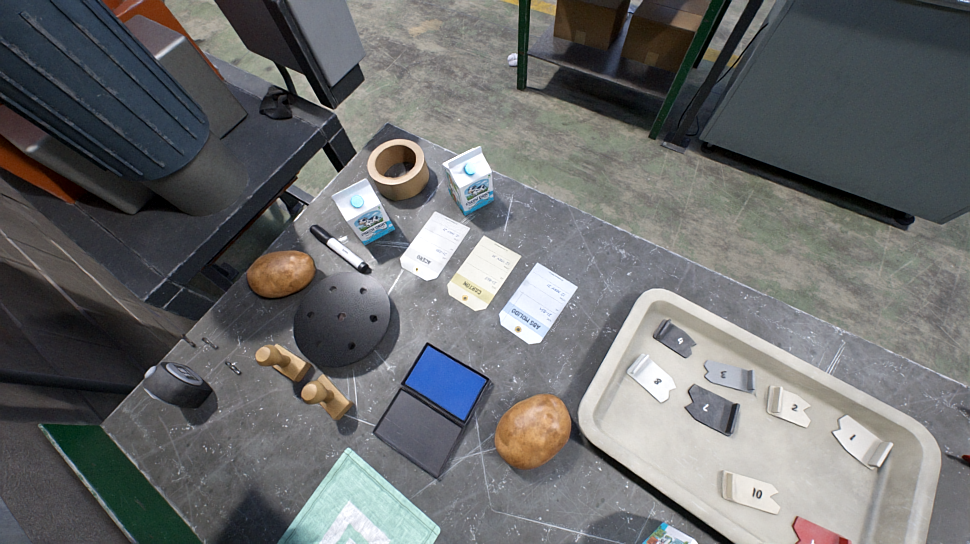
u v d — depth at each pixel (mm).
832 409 479
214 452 527
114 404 659
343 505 484
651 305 537
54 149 566
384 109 2022
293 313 609
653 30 1570
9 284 812
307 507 486
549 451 446
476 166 583
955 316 1314
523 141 1838
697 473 463
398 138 758
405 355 563
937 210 1339
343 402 520
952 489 437
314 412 539
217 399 559
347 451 511
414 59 2182
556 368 536
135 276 644
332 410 516
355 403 539
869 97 1191
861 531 425
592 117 1866
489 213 660
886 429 456
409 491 485
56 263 1112
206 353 593
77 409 581
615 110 1873
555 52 1787
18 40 390
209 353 592
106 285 1221
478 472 487
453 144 1869
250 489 502
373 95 2078
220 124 753
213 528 486
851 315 1347
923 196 1328
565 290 584
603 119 1854
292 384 559
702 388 501
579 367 533
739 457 466
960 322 1305
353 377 556
